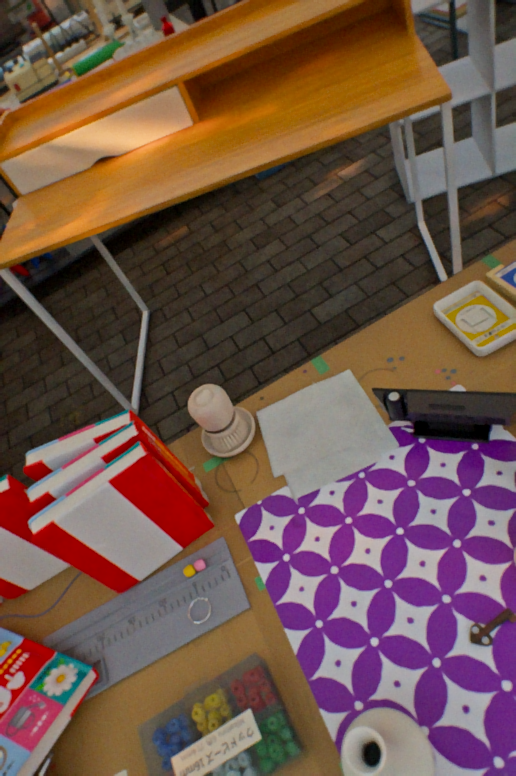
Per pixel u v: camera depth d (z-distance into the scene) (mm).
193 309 2237
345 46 1424
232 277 2269
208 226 2571
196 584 722
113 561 697
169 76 1408
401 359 824
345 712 577
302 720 588
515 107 2251
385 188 2248
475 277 867
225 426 790
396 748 463
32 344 2521
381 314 1847
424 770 470
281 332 1971
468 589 604
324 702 590
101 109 1448
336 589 656
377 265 1994
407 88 1186
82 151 1521
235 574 711
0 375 2467
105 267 2692
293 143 1225
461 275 880
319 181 2455
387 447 743
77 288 2671
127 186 1403
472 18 1826
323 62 1415
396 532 671
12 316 2739
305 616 651
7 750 606
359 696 581
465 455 697
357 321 1867
